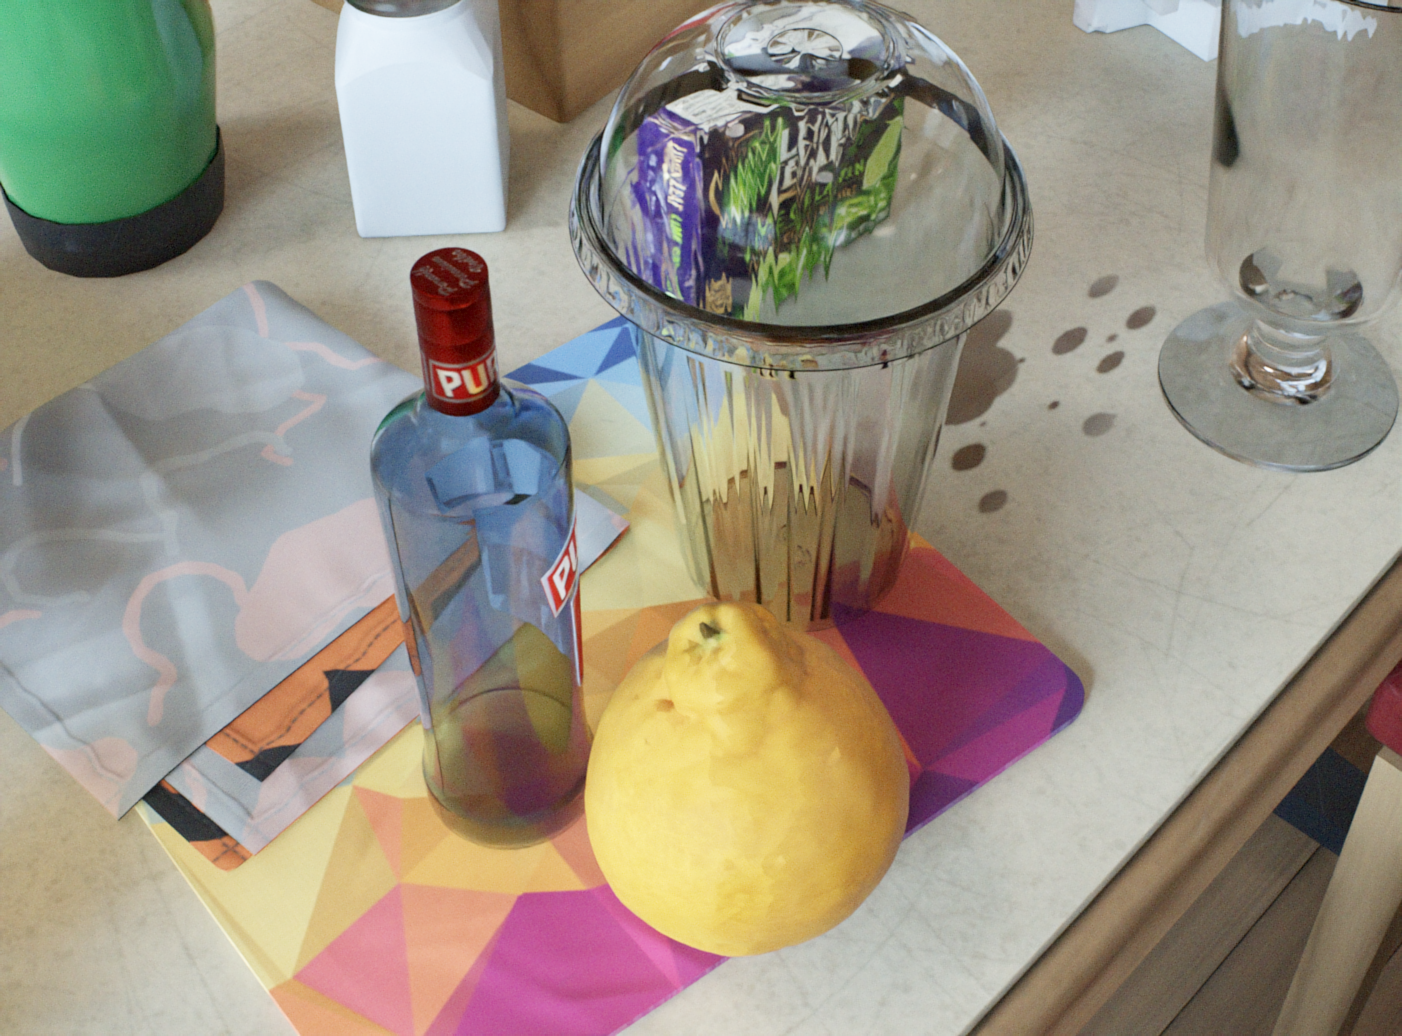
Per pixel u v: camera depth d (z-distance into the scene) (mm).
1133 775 511
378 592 542
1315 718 527
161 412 584
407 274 635
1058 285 630
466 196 635
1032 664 531
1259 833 1414
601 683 528
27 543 548
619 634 538
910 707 522
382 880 490
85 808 507
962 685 526
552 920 482
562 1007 467
